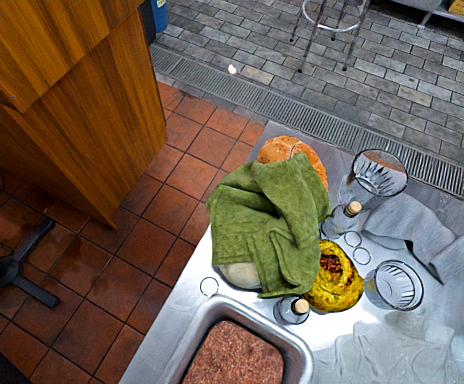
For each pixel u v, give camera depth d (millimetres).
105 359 1124
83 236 1336
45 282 1242
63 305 1204
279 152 510
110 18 705
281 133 595
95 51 873
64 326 1172
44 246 1309
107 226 1361
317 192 481
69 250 1306
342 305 422
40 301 1208
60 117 861
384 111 1727
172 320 435
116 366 1115
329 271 439
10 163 1246
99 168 1142
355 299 427
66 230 1345
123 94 1080
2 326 1162
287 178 451
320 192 481
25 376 1084
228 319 419
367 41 2002
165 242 1336
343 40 2001
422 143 1632
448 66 1919
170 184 1469
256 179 467
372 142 1622
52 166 882
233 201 486
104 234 1343
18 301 1205
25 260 1280
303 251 435
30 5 527
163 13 1882
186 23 2029
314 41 1988
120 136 1177
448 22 2125
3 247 1305
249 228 453
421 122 1698
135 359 411
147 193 1442
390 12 2159
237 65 1859
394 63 1914
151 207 1411
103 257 1296
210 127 1634
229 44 1945
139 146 1346
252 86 1791
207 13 2085
